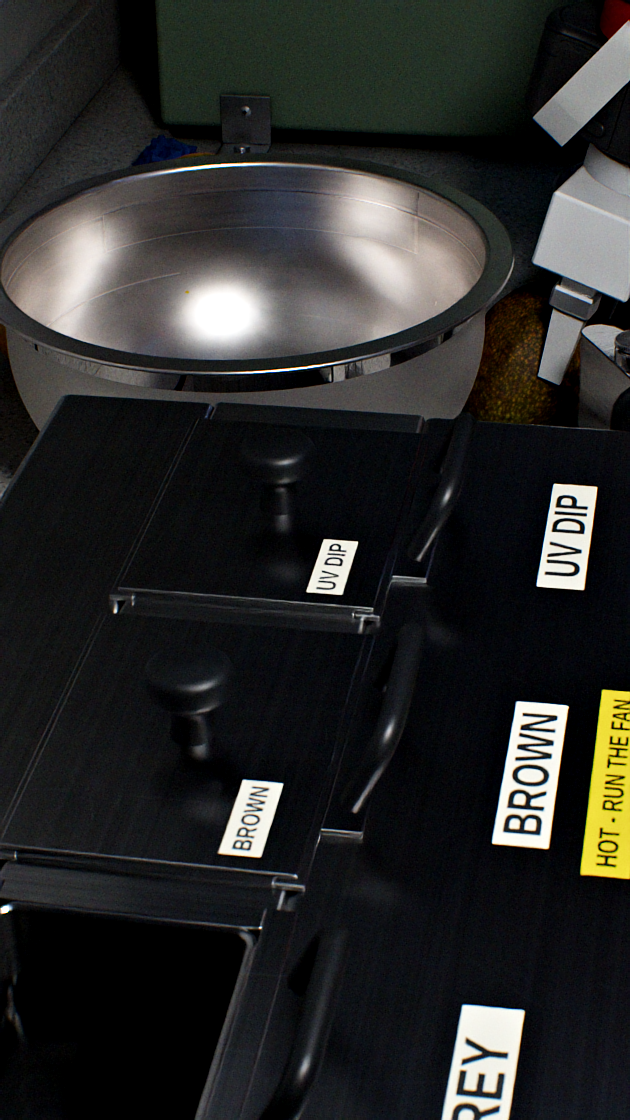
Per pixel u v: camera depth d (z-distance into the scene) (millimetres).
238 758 635
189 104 1513
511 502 766
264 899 586
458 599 713
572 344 1085
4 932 584
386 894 587
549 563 730
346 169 1146
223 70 1495
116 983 590
